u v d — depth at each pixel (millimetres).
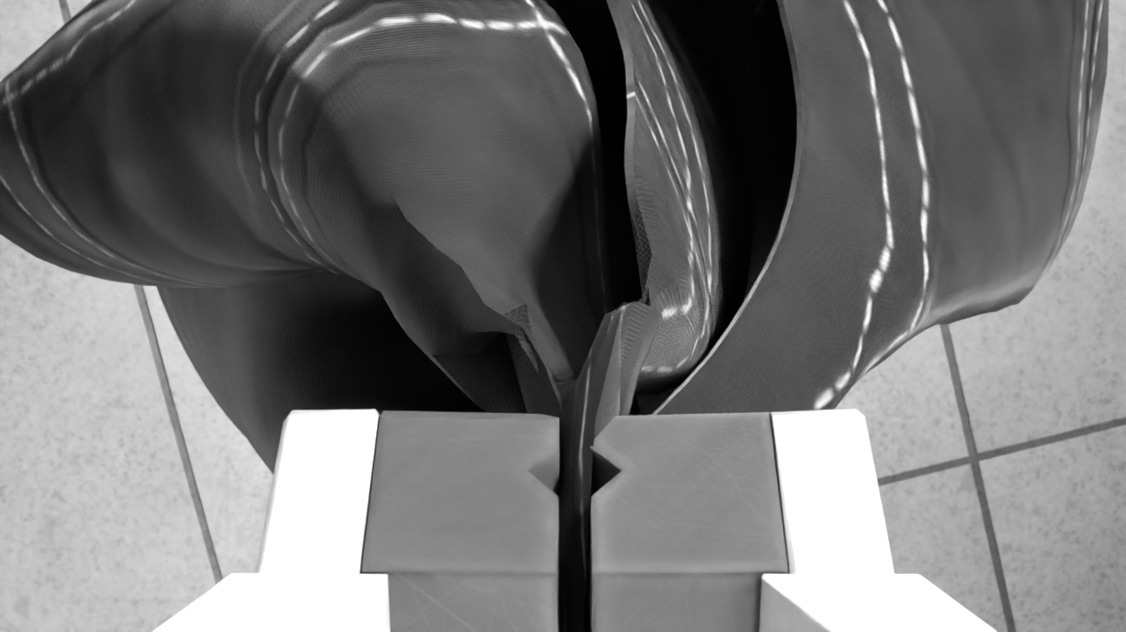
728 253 203
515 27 173
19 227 217
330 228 160
